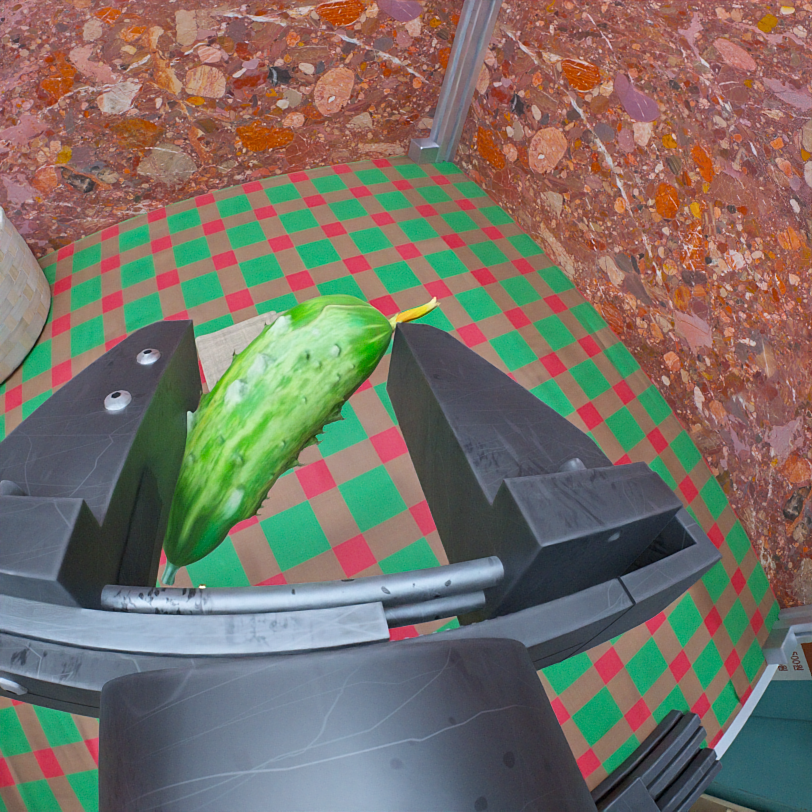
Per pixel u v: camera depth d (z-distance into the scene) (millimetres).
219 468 88
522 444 76
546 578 56
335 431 353
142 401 66
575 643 51
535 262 530
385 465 346
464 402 85
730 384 362
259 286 416
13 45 145
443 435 80
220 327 381
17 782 111
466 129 567
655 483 61
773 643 292
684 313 388
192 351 98
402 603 51
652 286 414
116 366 73
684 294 379
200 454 88
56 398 60
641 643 300
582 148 410
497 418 82
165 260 411
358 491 330
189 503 86
